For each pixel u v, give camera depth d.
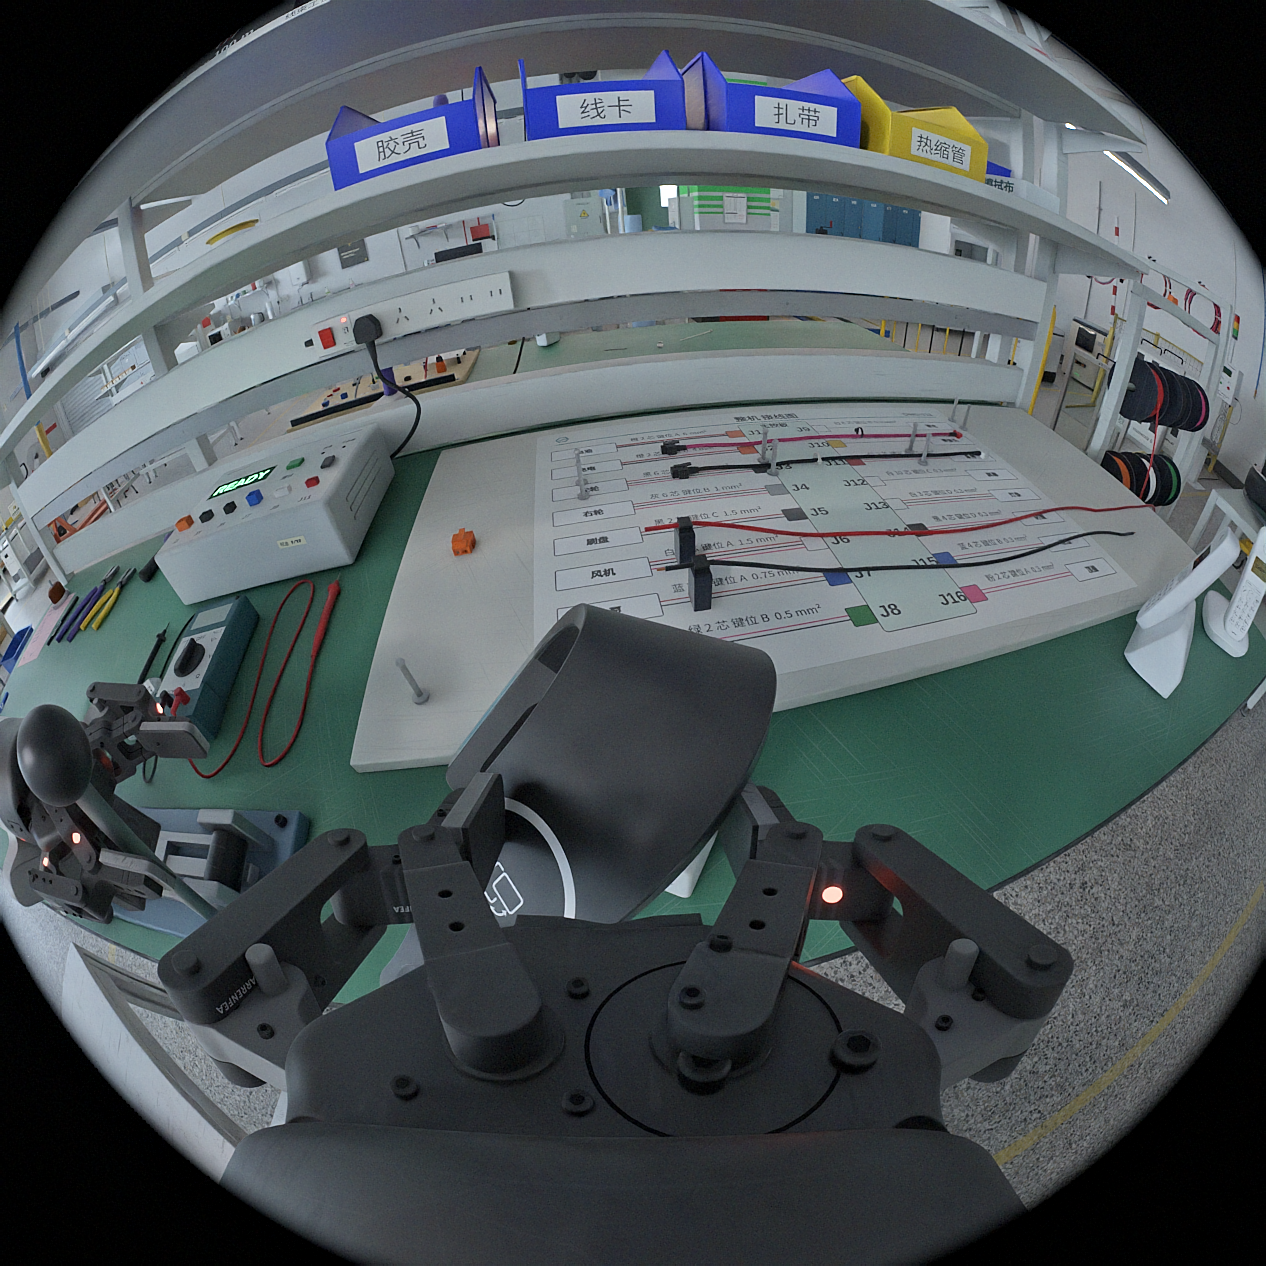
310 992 0.052
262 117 0.335
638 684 0.142
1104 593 0.423
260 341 0.540
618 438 0.709
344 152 0.275
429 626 0.453
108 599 0.588
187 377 0.529
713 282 0.627
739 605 0.447
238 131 0.333
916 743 0.347
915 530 0.515
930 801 0.312
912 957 0.068
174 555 0.473
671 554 0.504
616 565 0.497
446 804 0.121
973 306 0.668
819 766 0.344
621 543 0.523
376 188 0.303
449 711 0.382
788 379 0.768
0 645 1.862
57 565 0.636
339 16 0.155
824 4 0.251
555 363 1.154
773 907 0.066
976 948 0.053
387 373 0.934
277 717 0.399
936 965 0.059
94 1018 0.150
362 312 0.540
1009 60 0.219
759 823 0.106
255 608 0.521
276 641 0.474
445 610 0.468
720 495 0.579
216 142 0.326
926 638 0.402
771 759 0.352
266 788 0.343
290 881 0.069
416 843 0.090
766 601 0.448
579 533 0.541
